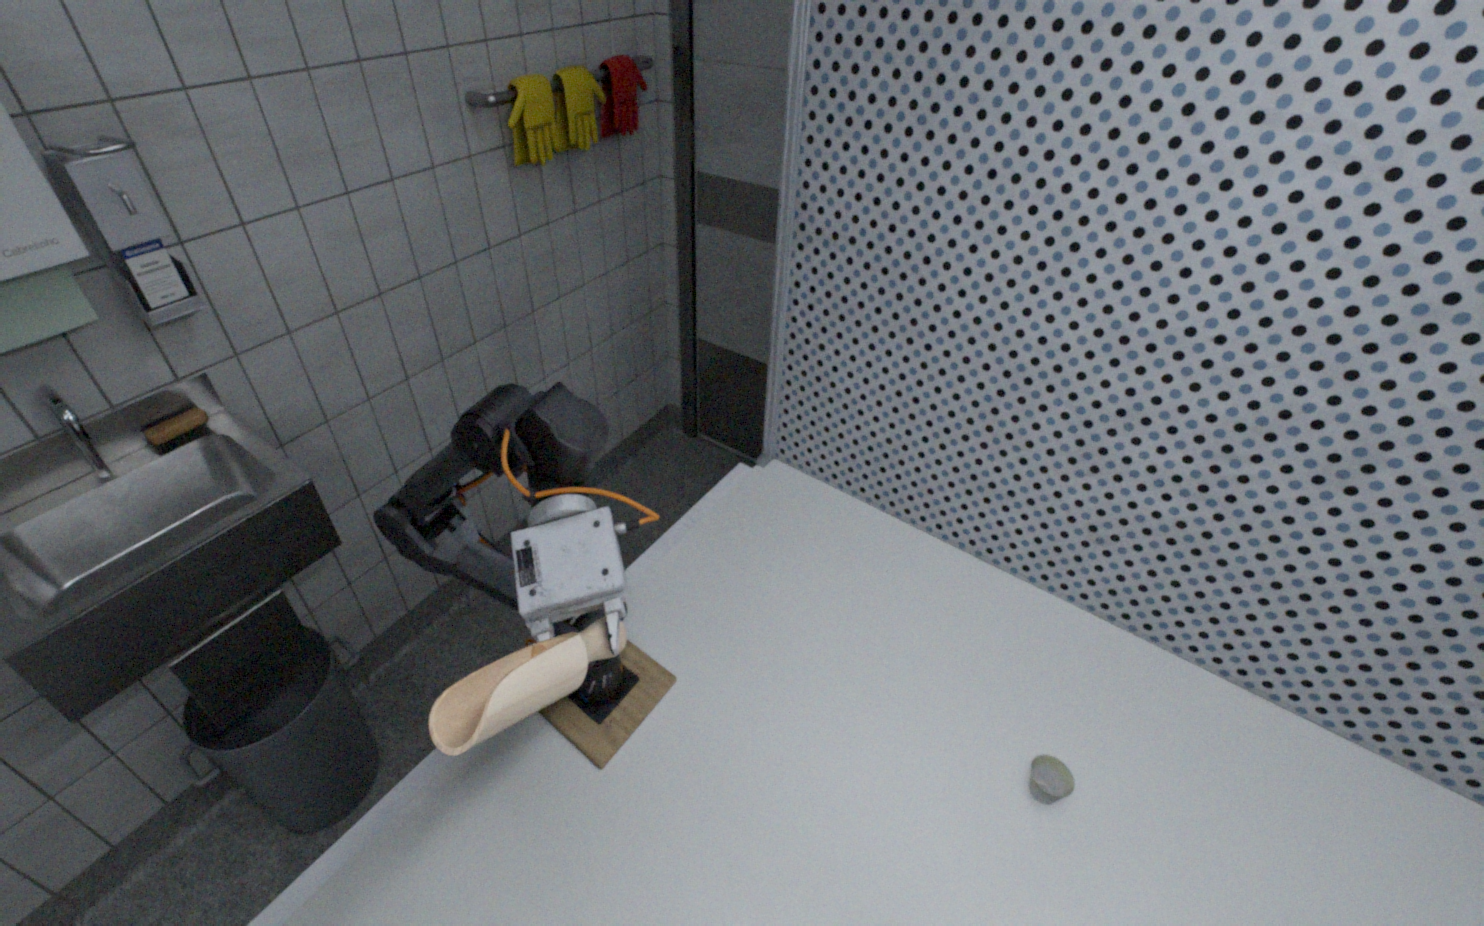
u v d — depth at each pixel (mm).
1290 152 600
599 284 1997
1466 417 608
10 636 847
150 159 1027
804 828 737
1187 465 782
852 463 1122
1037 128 718
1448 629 693
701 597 988
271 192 1182
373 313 1423
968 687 870
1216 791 765
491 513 1948
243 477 1222
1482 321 573
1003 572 1022
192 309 1076
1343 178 586
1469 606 673
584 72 1557
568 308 1921
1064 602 976
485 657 1825
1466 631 684
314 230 1264
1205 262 679
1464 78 518
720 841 727
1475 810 746
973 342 881
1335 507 707
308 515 1105
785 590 997
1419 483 652
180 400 1172
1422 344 604
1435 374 608
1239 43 588
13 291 906
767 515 1123
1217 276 678
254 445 1153
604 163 1841
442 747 423
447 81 1382
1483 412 599
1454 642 695
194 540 976
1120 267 730
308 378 1356
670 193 2067
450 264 1543
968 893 687
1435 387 612
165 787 1400
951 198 811
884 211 875
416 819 747
